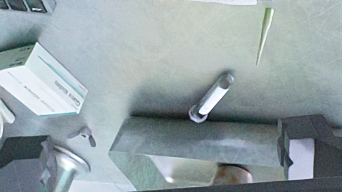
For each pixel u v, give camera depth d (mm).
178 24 408
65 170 706
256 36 394
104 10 420
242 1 342
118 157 564
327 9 350
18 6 428
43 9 422
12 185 159
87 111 583
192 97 495
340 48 379
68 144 681
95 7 420
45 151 169
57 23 454
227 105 489
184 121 526
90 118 597
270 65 419
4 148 165
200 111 483
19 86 511
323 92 430
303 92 438
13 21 471
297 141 158
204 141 502
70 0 421
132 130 541
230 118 508
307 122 165
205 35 410
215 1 350
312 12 357
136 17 416
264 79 438
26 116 643
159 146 516
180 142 510
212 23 396
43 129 663
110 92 532
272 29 383
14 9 433
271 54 407
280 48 398
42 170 161
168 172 663
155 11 403
